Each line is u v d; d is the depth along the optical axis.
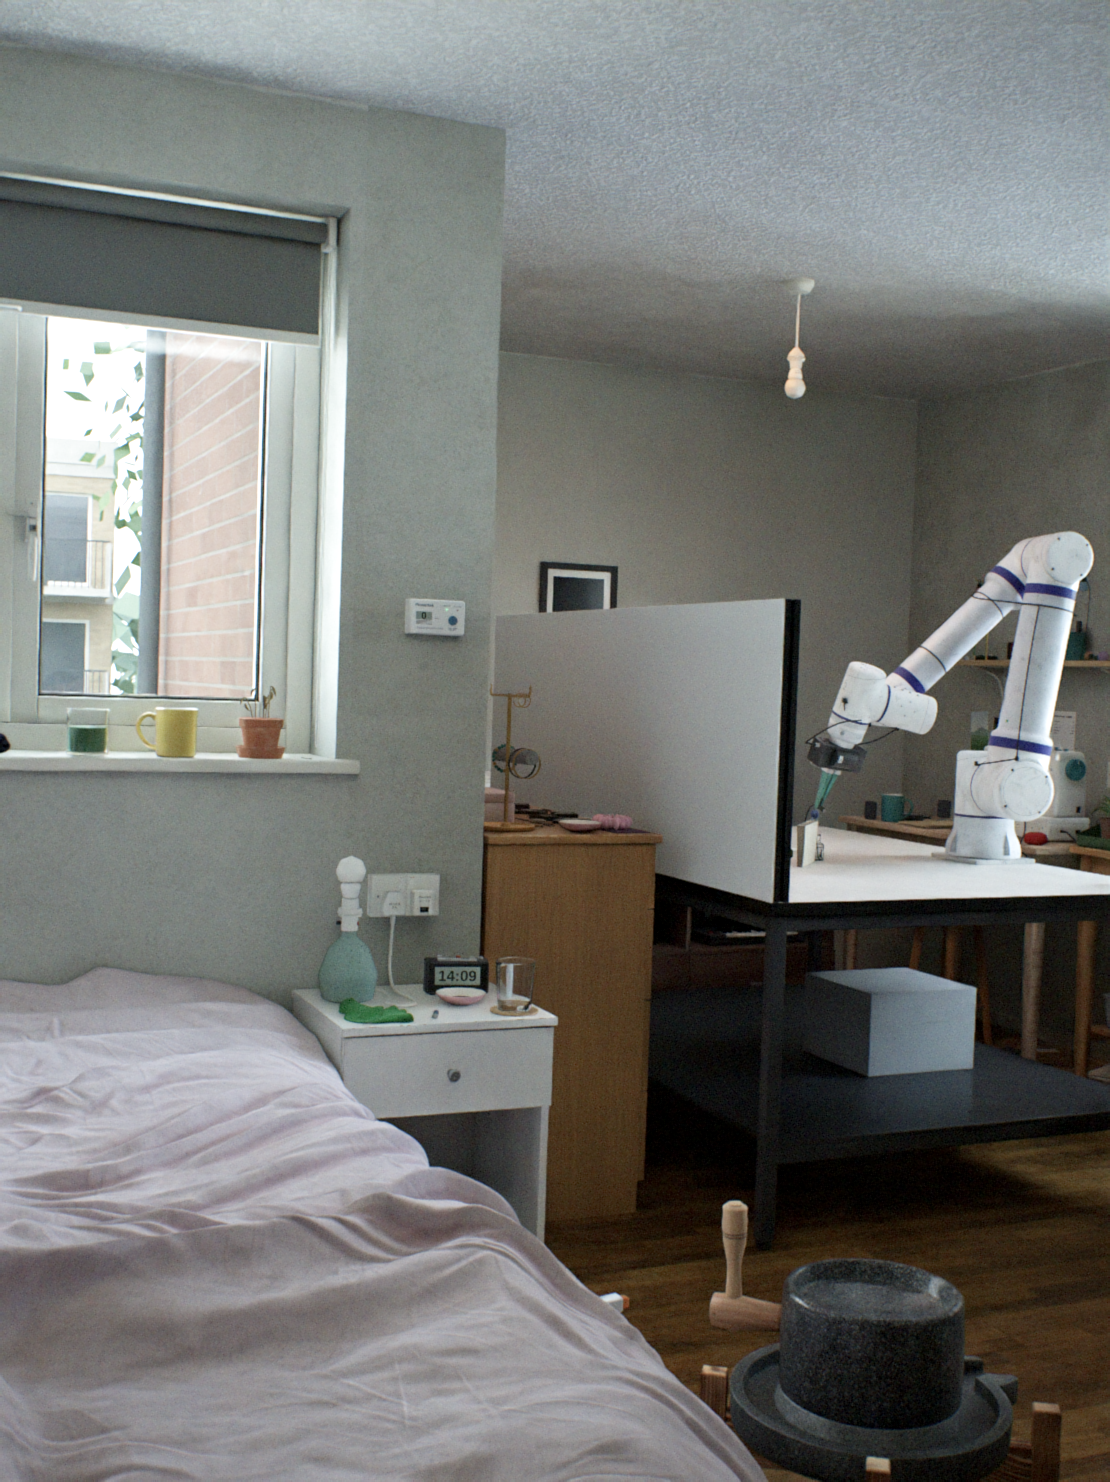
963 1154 4.284
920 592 6.463
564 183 3.815
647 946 3.703
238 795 3.301
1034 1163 4.224
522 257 4.498
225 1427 1.450
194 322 3.329
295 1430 1.445
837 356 5.688
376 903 3.389
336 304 3.420
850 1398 2.175
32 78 3.079
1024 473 5.896
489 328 3.459
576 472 5.936
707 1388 2.336
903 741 6.550
